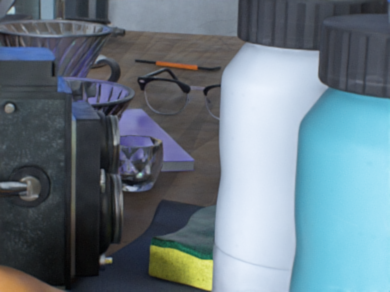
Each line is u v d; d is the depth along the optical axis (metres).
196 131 1.147
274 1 0.438
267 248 0.453
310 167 0.360
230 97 0.456
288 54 0.442
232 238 0.465
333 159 0.350
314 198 0.360
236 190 0.461
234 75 0.455
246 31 0.453
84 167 0.662
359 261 0.351
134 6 4.427
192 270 0.697
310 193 0.362
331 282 0.360
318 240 0.361
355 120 0.349
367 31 0.342
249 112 0.447
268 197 0.450
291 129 0.439
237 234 0.462
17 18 1.850
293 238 0.449
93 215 0.669
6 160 0.649
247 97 0.447
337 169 0.350
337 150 0.349
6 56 0.659
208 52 1.684
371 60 0.341
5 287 0.518
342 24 0.358
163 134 1.085
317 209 0.359
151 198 0.900
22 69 0.644
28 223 0.659
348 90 0.349
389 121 0.343
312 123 0.363
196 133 1.138
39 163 0.653
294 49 0.438
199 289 0.700
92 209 0.668
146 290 0.695
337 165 0.349
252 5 0.446
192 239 0.711
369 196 0.344
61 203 0.661
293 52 0.442
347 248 0.352
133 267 0.734
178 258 0.700
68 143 0.654
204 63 1.580
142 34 1.853
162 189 0.927
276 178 0.446
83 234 0.670
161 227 0.820
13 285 0.521
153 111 1.239
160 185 0.939
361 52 0.344
